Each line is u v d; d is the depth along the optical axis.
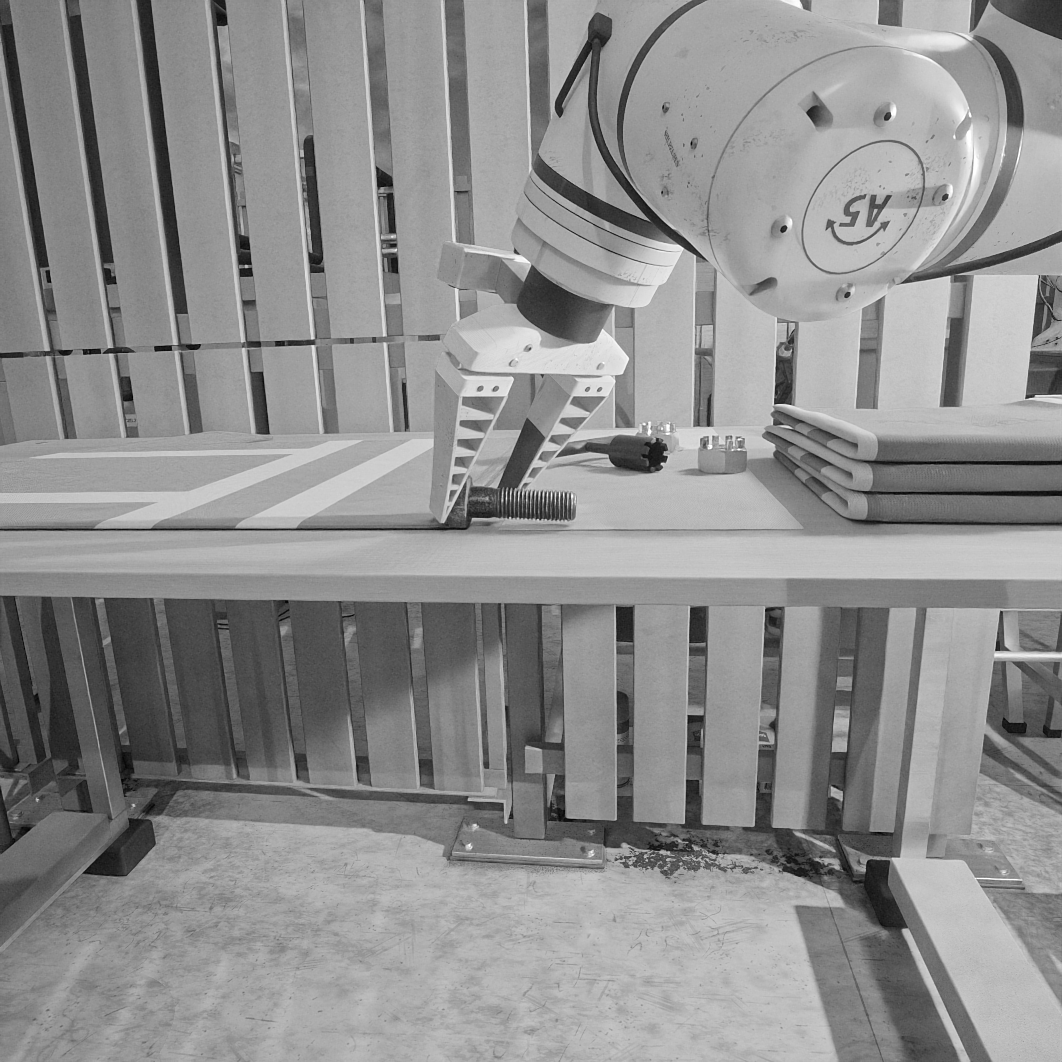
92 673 1.357
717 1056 1.014
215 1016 1.100
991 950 0.978
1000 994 0.911
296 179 1.171
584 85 0.387
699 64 0.301
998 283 1.078
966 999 0.907
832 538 0.518
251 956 1.211
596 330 0.475
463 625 1.313
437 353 1.207
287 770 1.431
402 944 1.228
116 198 1.214
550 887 1.348
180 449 1.076
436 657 1.334
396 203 1.161
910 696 1.180
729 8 0.312
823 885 1.326
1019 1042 0.847
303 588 0.480
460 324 0.462
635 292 0.440
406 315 1.199
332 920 1.285
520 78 1.096
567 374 0.507
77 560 0.527
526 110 1.106
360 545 0.542
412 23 1.097
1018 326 1.088
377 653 1.347
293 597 0.482
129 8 1.142
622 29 0.359
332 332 1.221
